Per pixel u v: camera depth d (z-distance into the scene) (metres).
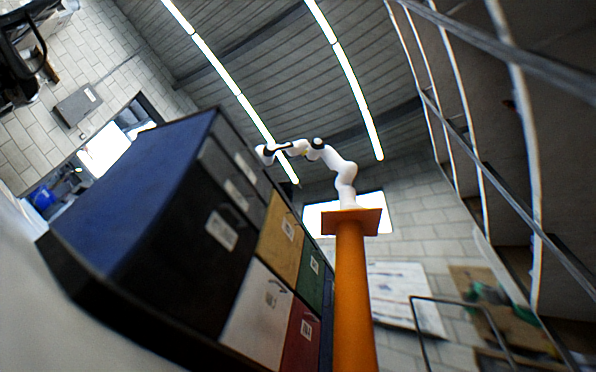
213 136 0.724
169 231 0.427
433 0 0.282
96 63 3.383
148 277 0.319
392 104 1.440
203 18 3.311
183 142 0.770
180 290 0.310
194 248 0.413
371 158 1.705
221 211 0.530
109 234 0.473
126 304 0.285
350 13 1.783
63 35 3.356
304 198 2.433
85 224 0.593
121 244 0.404
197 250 0.411
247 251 0.454
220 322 0.247
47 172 2.118
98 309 0.257
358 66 1.813
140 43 4.155
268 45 2.726
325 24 1.784
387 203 1.035
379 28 1.507
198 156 0.639
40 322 0.112
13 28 1.201
